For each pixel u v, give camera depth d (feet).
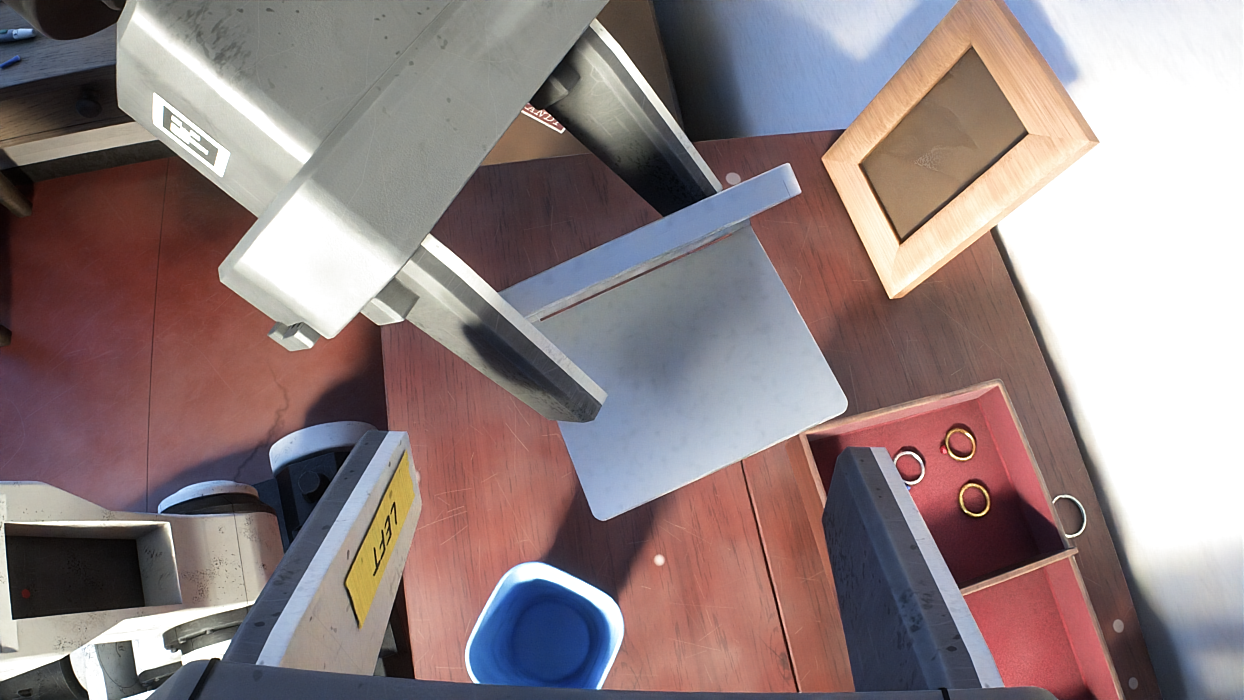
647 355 0.787
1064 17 1.504
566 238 1.670
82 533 1.962
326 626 0.309
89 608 1.917
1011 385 1.638
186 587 2.092
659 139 0.596
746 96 3.628
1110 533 1.620
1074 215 1.601
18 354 4.499
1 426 4.299
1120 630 1.435
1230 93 1.140
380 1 0.408
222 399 4.546
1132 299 1.467
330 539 0.330
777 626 1.383
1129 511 1.552
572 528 1.420
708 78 4.192
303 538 0.330
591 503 0.741
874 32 2.327
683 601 1.386
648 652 1.343
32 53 2.583
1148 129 1.344
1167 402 1.408
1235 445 1.248
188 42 0.344
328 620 0.312
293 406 4.579
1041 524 1.313
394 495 0.400
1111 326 1.541
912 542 0.343
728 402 0.755
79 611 1.883
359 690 0.218
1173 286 1.352
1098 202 1.519
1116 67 1.391
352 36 0.398
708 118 4.326
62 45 2.609
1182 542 1.402
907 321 1.675
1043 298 1.757
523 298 0.568
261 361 4.673
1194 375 1.329
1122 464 1.560
